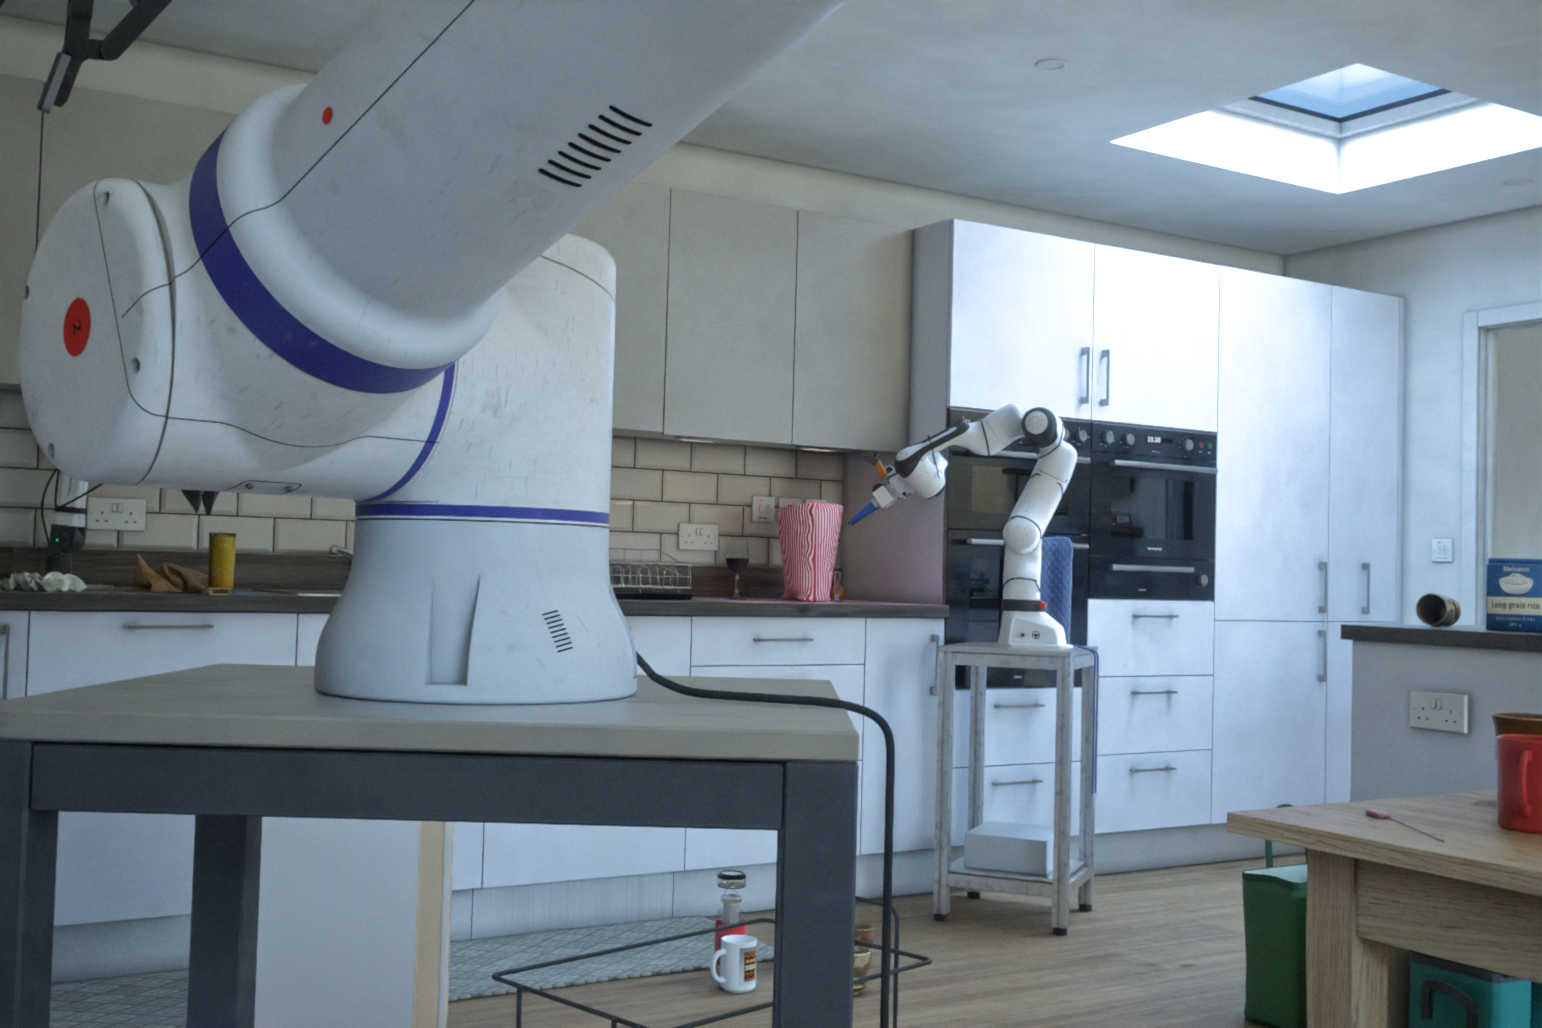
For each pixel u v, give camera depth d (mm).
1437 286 5923
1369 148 5381
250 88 4349
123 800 787
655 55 608
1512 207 5617
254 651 3743
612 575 4419
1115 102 4507
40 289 812
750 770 788
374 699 884
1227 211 5794
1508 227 5679
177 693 899
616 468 4915
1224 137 5190
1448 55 4033
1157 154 5045
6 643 3435
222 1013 1112
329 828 2772
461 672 893
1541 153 4913
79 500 3903
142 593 3614
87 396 771
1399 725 3687
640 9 593
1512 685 3443
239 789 787
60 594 3500
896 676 4736
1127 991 3766
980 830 4571
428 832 2964
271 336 729
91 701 837
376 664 884
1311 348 5752
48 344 803
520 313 908
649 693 990
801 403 4826
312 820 2771
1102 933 4375
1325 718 5754
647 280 4553
